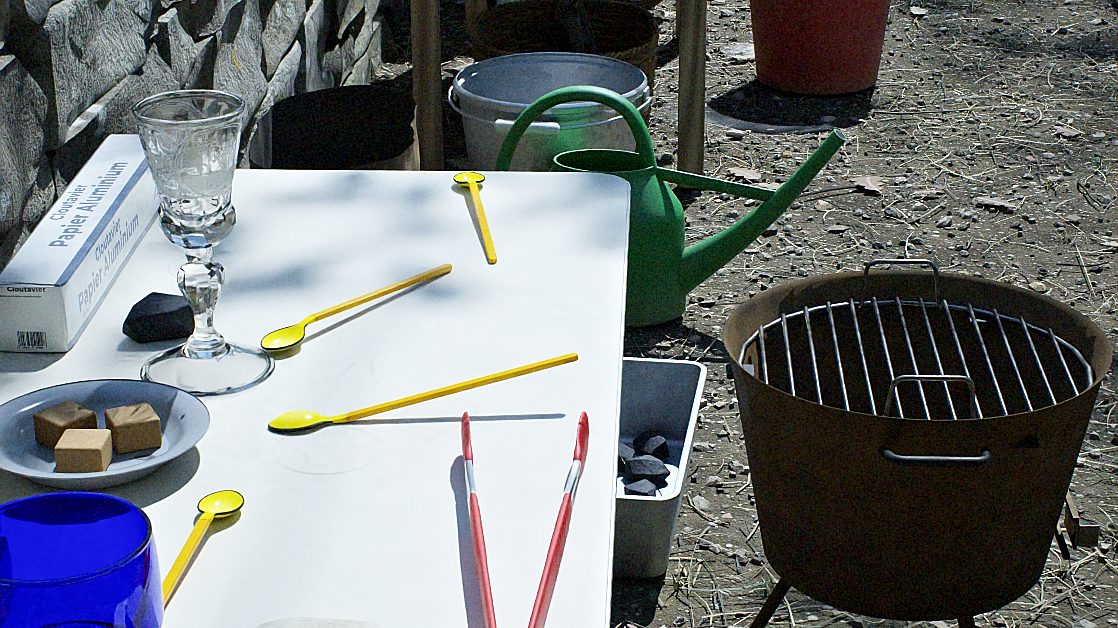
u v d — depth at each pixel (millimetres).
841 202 3283
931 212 3241
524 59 3149
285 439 1239
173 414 1239
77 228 1434
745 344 1887
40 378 1321
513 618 1052
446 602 1066
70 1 1907
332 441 1236
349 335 1380
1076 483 2411
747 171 3391
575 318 1403
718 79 3905
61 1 1904
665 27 4241
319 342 1370
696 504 2361
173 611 1060
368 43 3852
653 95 3809
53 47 1858
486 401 1285
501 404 1281
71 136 1944
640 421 2487
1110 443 2505
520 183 1653
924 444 1703
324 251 1520
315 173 1679
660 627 2116
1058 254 3069
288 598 1071
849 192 3324
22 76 1801
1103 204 3264
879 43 3792
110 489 1183
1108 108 3703
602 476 1193
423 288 1454
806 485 1773
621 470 2418
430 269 1470
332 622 963
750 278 2997
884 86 3853
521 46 3624
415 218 1582
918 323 1988
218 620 1052
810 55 3744
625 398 2482
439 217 1584
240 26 2754
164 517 1152
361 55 3794
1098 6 4364
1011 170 3407
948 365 1988
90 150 2005
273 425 1249
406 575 1092
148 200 1557
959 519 1744
